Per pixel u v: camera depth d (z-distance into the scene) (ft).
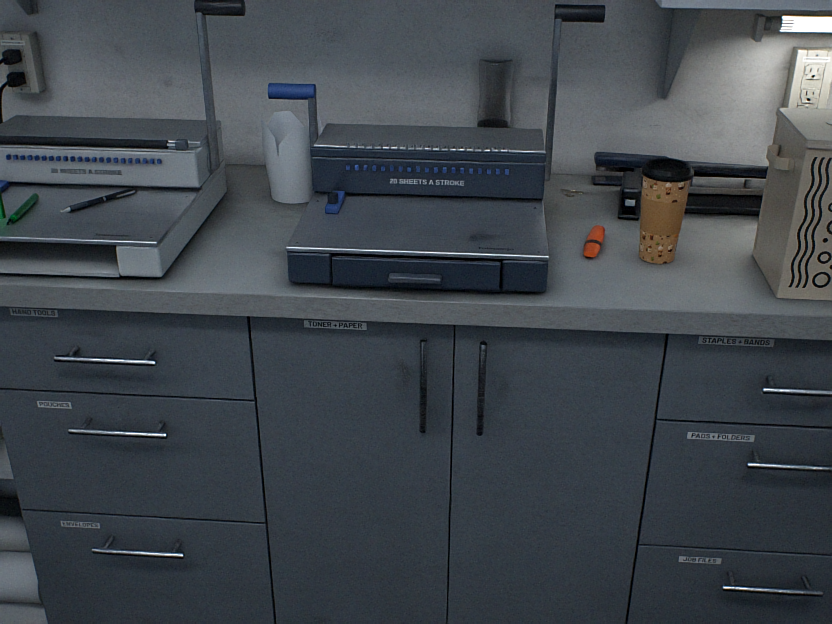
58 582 5.926
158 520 5.627
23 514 5.691
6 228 4.924
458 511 5.415
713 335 4.773
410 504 5.420
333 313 4.772
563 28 6.015
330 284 4.869
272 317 4.931
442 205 5.249
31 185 5.516
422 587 5.701
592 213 5.782
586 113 6.251
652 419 5.029
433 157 5.231
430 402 5.093
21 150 5.409
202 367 5.108
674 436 5.067
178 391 5.192
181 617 5.979
